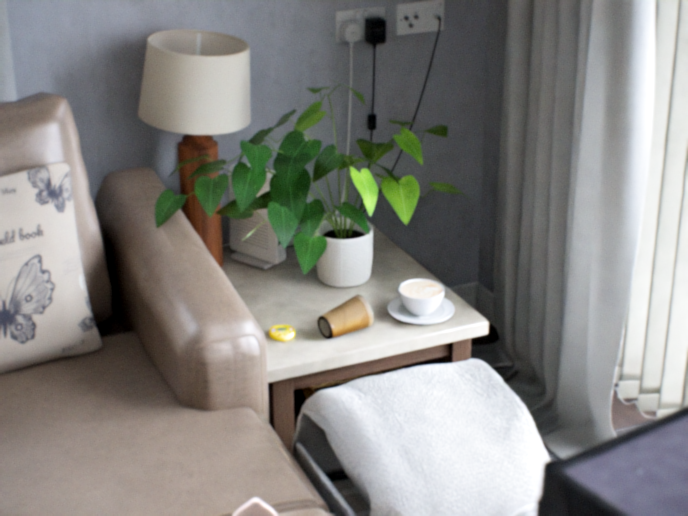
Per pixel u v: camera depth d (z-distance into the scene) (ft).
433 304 9.976
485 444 8.092
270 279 10.770
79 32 10.407
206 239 10.767
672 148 9.970
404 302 10.025
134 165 11.046
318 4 11.180
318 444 8.992
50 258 8.875
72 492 7.802
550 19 10.093
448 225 12.643
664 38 9.846
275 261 10.919
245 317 8.683
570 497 4.319
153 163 11.111
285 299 10.428
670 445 4.541
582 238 10.292
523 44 10.614
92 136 10.790
